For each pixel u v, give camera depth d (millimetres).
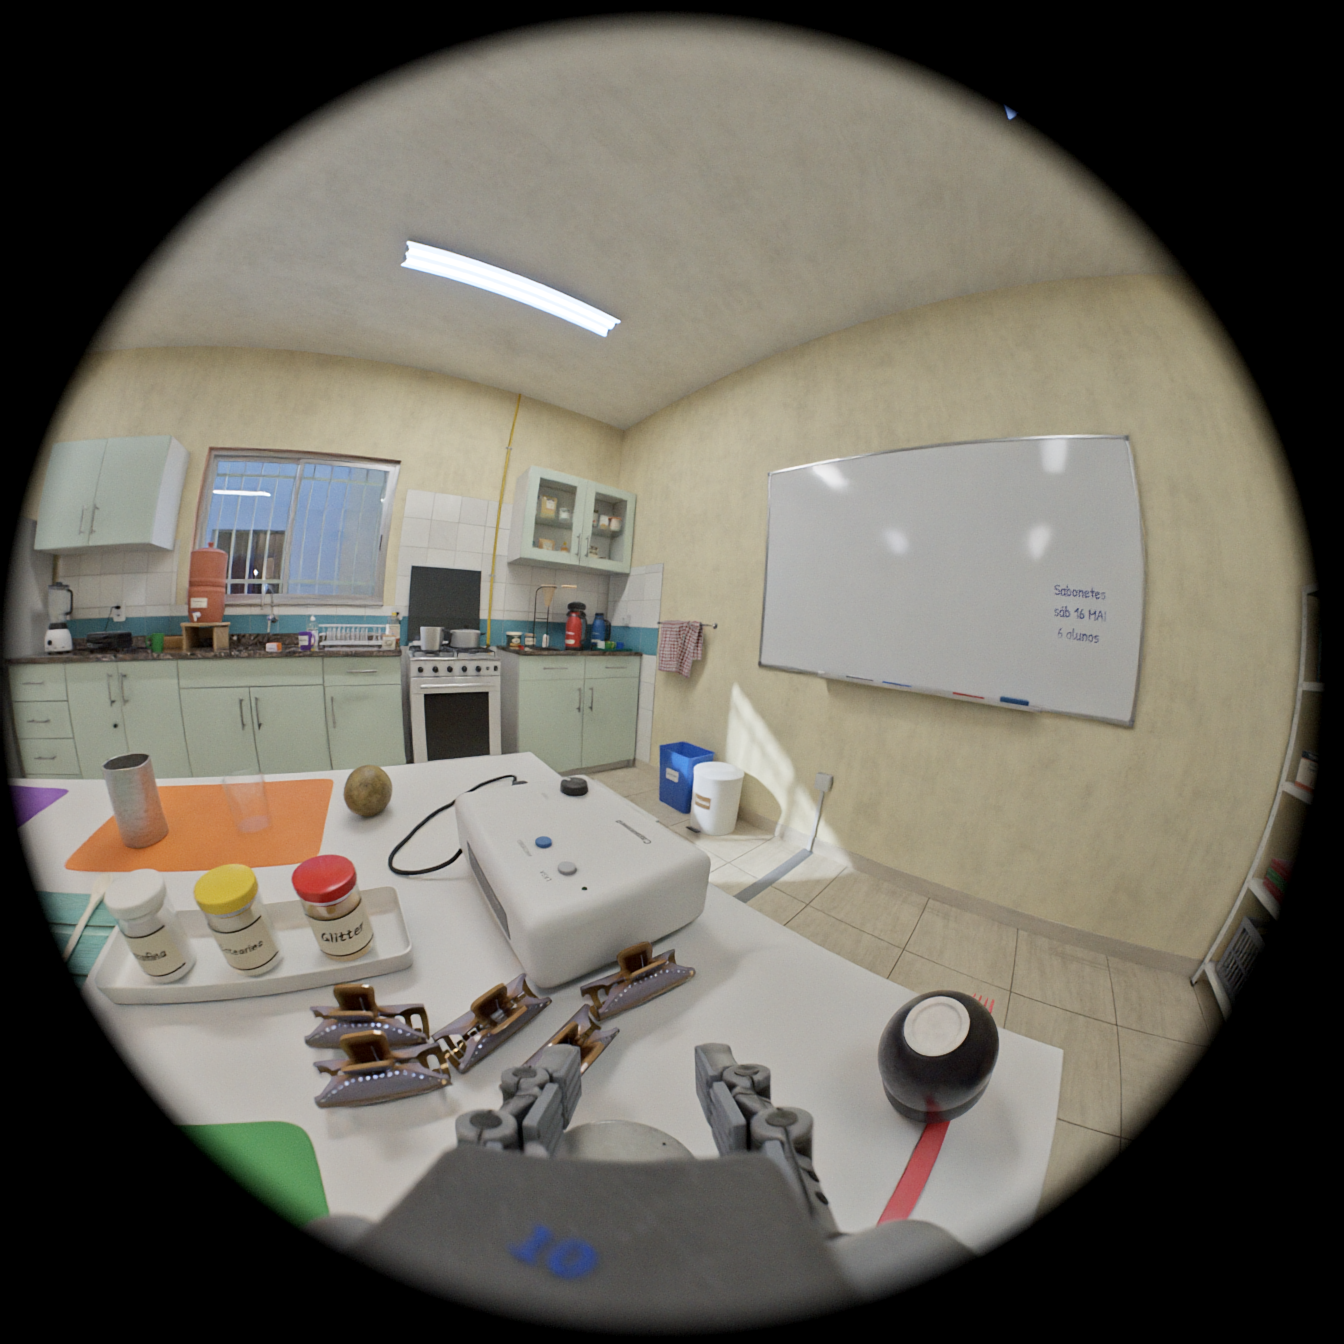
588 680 2558
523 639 2746
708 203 796
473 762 702
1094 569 791
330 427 1556
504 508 2482
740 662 2154
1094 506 750
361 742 1641
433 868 342
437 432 2043
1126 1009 355
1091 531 778
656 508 2691
